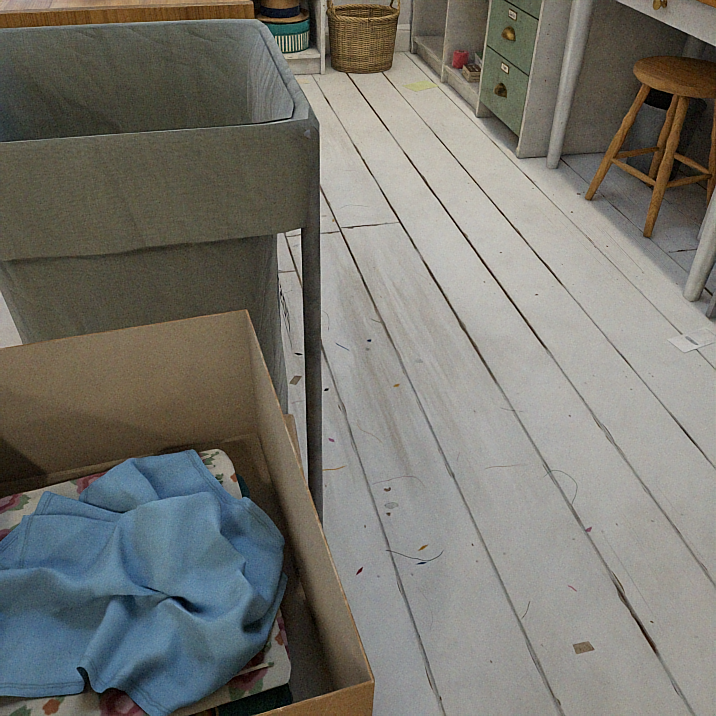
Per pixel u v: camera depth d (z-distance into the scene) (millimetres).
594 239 2217
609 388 1661
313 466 1035
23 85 971
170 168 700
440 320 1854
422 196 2414
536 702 1080
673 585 1248
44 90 984
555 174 2588
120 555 527
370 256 2096
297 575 595
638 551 1303
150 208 721
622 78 2583
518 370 1703
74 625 511
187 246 806
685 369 1724
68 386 619
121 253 784
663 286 2016
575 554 1295
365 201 2373
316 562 486
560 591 1233
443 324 1840
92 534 559
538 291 1975
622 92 2618
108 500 583
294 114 747
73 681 476
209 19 1012
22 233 704
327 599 468
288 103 781
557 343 1791
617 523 1353
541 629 1176
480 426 1550
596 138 2714
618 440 1527
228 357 655
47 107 996
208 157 703
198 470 622
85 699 468
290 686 522
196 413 684
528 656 1138
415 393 1631
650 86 2063
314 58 3363
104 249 730
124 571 521
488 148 2757
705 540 1326
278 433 559
